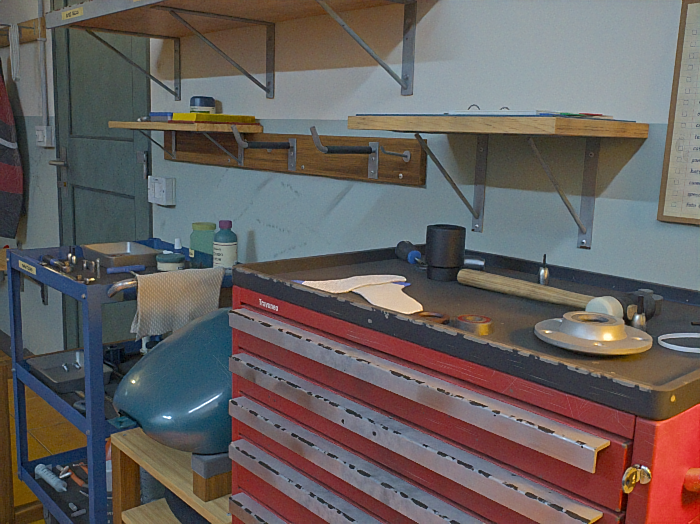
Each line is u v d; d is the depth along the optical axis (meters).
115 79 2.473
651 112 1.072
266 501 1.095
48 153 2.985
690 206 1.030
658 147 1.069
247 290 1.088
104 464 1.654
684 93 1.025
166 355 1.373
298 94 1.701
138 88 2.325
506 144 1.271
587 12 1.134
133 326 1.619
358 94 1.546
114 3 1.606
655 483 0.633
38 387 1.887
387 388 0.830
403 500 0.827
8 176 3.195
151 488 2.026
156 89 2.228
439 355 0.805
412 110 1.432
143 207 2.377
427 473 0.830
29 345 3.411
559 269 1.193
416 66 1.414
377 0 1.409
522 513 0.701
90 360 1.594
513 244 1.280
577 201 1.177
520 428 0.693
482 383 0.762
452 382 0.789
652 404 0.619
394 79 1.411
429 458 0.789
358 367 0.865
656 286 1.072
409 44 1.414
